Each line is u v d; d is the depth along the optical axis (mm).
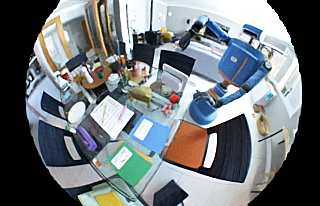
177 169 780
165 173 740
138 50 1152
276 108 860
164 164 821
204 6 2198
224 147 433
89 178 457
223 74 713
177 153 560
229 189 446
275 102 942
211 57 1582
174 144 611
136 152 341
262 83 1416
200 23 381
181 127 718
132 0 1671
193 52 1732
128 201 221
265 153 643
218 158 411
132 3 1772
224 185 525
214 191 496
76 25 1982
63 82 452
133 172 270
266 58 2016
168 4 3121
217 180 613
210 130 677
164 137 415
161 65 1058
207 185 587
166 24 4247
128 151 337
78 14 1453
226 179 218
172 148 587
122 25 1123
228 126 495
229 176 221
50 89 735
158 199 387
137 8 2094
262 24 758
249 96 1880
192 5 2568
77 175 391
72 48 2559
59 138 292
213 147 973
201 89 1806
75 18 1627
